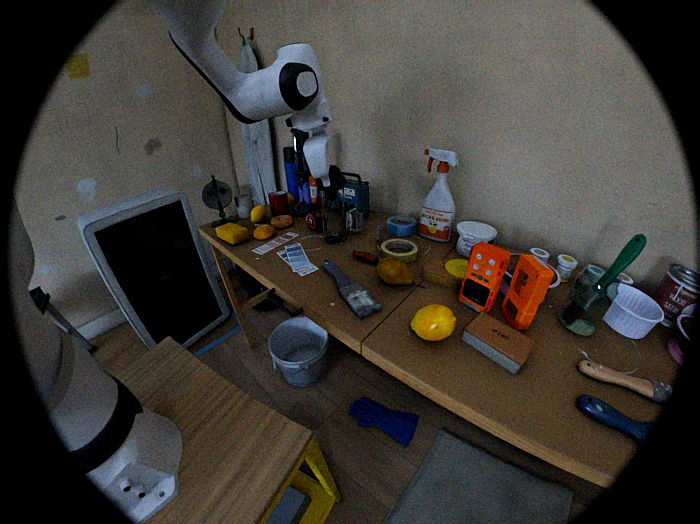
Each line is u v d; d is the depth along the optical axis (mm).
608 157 416
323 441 830
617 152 397
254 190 1502
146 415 239
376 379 1086
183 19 201
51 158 821
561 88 428
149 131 1218
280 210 930
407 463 741
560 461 196
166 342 447
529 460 671
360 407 953
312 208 916
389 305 457
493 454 724
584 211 502
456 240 646
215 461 257
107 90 937
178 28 216
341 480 697
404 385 1049
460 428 841
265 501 219
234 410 330
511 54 466
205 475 237
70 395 137
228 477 240
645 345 289
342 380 1087
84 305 1150
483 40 492
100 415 164
